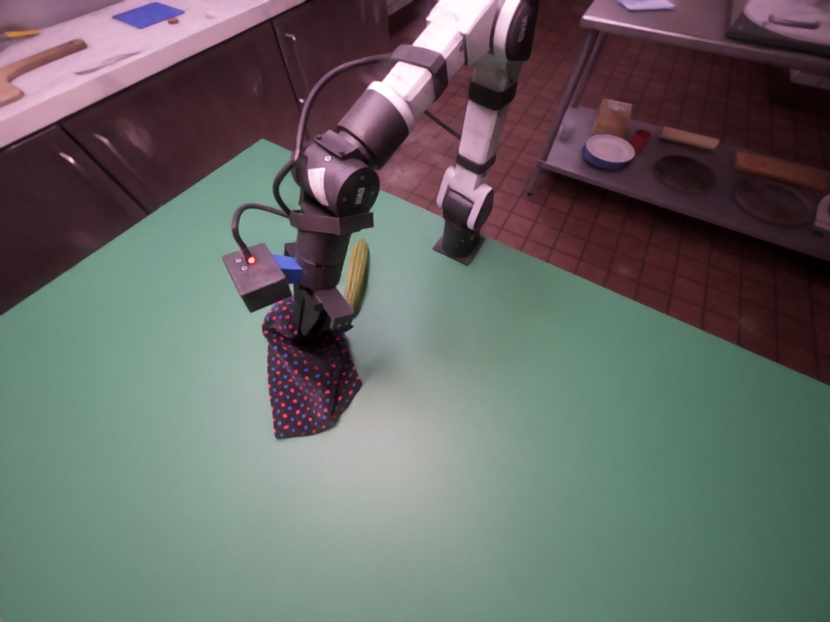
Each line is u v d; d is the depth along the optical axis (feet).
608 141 5.684
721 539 1.399
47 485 1.523
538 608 1.286
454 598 1.303
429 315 1.998
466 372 1.803
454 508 1.465
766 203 4.964
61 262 3.308
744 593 1.306
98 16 3.665
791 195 5.056
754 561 1.359
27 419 1.683
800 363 4.493
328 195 0.942
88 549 1.394
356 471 1.546
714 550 1.379
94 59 3.082
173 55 3.329
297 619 1.273
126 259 2.249
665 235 5.776
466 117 1.516
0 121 2.542
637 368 1.809
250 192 2.613
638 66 9.212
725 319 4.867
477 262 2.217
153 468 1.558
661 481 1.517
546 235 5.792
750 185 5.187
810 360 4.516
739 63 9.273
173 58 3.340
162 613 1.284
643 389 1.747
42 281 3.241
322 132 5.749
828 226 4.765
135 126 3.358
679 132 5.746
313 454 1.587
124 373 1.812
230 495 1.497
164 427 1.658
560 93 8.437
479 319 1.981
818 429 1.634
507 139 7.361
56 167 2.975
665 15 3.833
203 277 2.163
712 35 3.524
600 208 6.151
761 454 1.575
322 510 1.464
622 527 1.424
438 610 1.284
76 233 3.313
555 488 1.504
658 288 5.172
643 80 8.778
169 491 1.507
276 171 2.753
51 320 1.995
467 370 1.809
